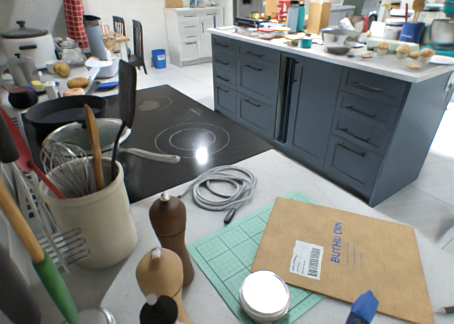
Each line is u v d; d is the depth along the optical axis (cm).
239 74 267.0
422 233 180.4
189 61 518.2
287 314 44.0
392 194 210.9
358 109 180.7
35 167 37.8
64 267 35.1
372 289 47.0
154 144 89.2
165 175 75.3
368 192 193.7
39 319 16.9
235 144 88.7
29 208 63.3
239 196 67.9
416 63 166.3
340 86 185.0
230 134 94.3
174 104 116.7
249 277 46.7
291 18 242.0
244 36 244.1
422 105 170.3
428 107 176.8
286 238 56.0
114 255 50.9
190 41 495.8
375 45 188.9
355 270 49.8
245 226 59.4
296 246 54.4
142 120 104.1
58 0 173.8
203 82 438.7
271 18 290.5
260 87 250.1
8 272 14.4
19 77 134.8
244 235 57.4
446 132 294.2
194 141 90.6
